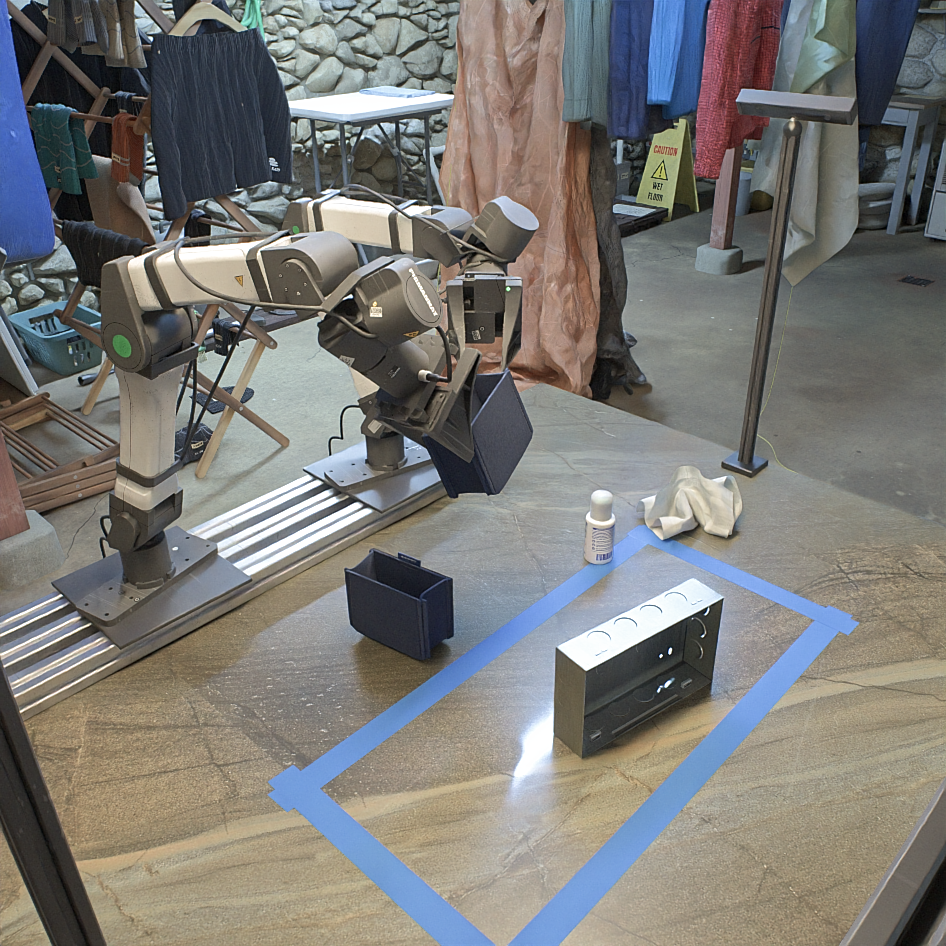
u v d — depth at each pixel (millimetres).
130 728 1054
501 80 2894
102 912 844
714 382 3652
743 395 3541
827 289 4665
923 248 5329
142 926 831
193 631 1208
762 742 1024
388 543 1386
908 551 1349
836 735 1031
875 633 1186
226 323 3142
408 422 939
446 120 5445
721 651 1161
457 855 899
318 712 1075
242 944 816
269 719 1066
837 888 858
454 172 2984
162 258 935
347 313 869
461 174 2970
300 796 965
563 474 1564
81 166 2810
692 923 830
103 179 2970
